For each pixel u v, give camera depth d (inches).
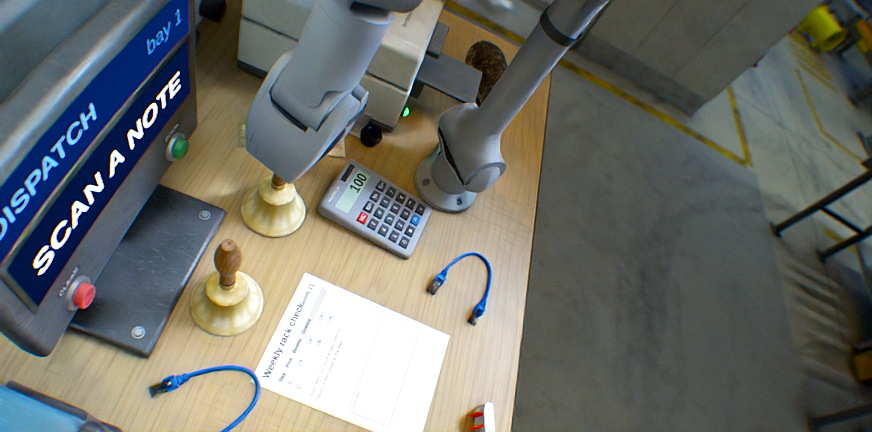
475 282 27.72
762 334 92.15
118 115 13.91
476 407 24.02
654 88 119.38
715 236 101.33
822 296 108.45
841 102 189.74
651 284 86.06
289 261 23.96
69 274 14.55
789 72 176.60
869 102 213.00
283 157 18.91
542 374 68.22
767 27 99.73
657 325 81.74
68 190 12.63
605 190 93.84
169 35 15.16
